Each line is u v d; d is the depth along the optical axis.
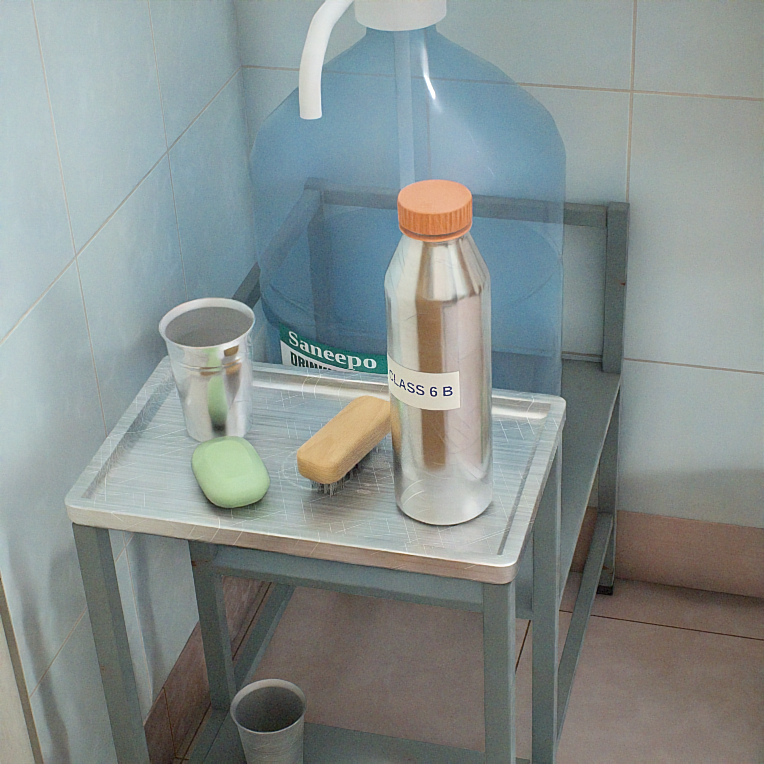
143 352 1.461
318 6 1.566
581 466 1.535
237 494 1.171
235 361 1.213
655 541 1.809
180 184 1.502
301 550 1.138
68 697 1.384
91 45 1.290
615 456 1.722
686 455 1.737
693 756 1.622
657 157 1.558
